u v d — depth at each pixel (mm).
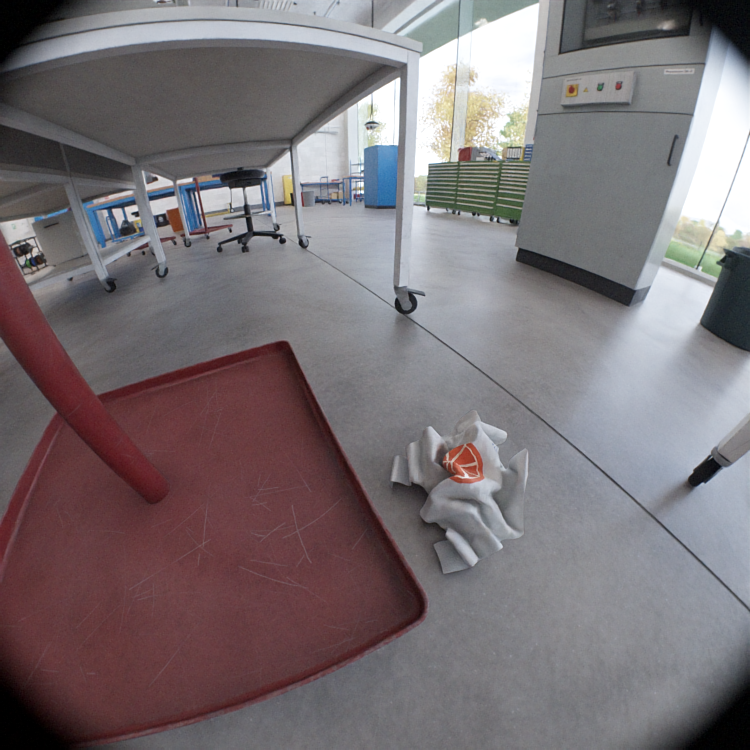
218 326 799
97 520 226
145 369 609
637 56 531
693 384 568
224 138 1033
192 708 114
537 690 165
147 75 339
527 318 864
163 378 428
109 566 190
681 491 320
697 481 302
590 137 884
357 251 1637
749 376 605
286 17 279
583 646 190
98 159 1099
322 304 919
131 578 187
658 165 694
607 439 432
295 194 1514
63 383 151
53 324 932
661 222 786
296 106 748
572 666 176
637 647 172
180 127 730
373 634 178
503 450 428
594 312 964
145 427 353
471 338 736
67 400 156
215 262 1584
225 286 1136
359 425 478
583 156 957
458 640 217
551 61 826
